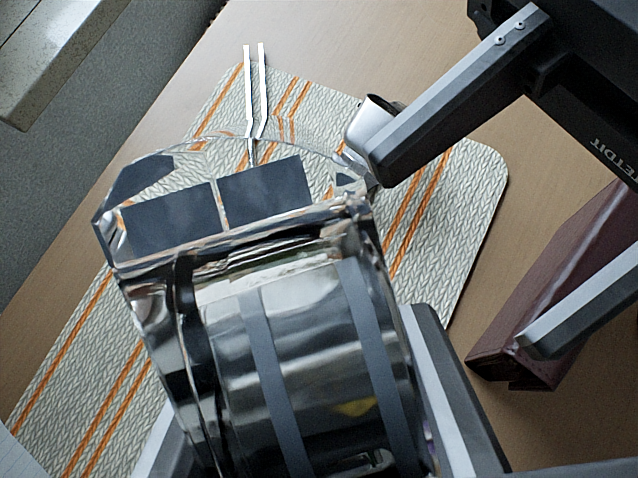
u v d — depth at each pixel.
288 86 0.341
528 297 0.213
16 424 0.283
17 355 0.301
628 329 0.267
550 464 0.250
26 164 0.496
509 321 0.217
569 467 0.054
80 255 0.319
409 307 0.115
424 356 0.095
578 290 0.111
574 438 0.252
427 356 0.095
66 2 0.423
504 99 0.144
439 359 0.094
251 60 0.356
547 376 0.182
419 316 0.110
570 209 0.293
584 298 0.106
